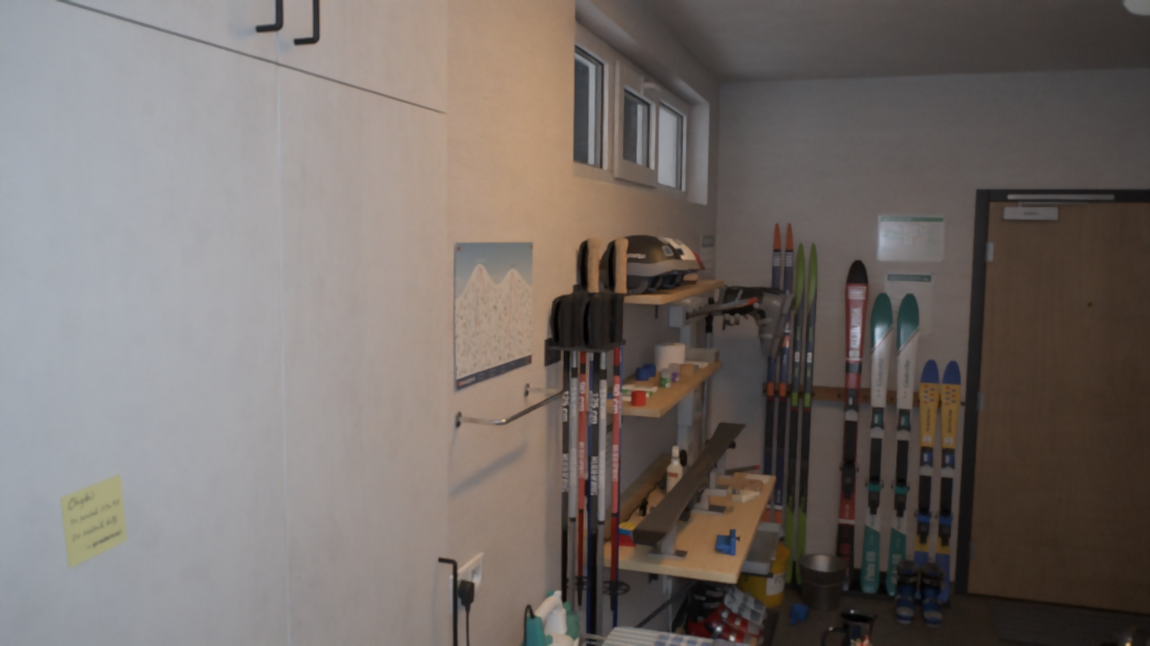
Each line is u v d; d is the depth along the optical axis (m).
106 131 0.919
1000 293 4.289
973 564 4.431
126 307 0.955
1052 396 4.254
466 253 1.800
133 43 0.947
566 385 2.276
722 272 4.720
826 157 4.504
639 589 3.376
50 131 0.855
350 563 1.402
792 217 4.583
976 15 3.159
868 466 4.452
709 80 4.346
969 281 4.342
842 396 4.496
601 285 2.730
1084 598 4.282
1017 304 4.269
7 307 0.819
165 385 1.013
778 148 4.575
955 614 4.219
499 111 1.937
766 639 3.933
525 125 2.084
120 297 0.946
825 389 4.520
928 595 4.178
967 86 4.270
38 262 0.849
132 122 0.951
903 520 4.394
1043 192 4.192
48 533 0.871
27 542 0.848
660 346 3.194
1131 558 4.202
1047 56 3.824
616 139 3.132
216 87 1.072
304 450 1.274
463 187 1.783
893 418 4.509
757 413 4.725
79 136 0.887
